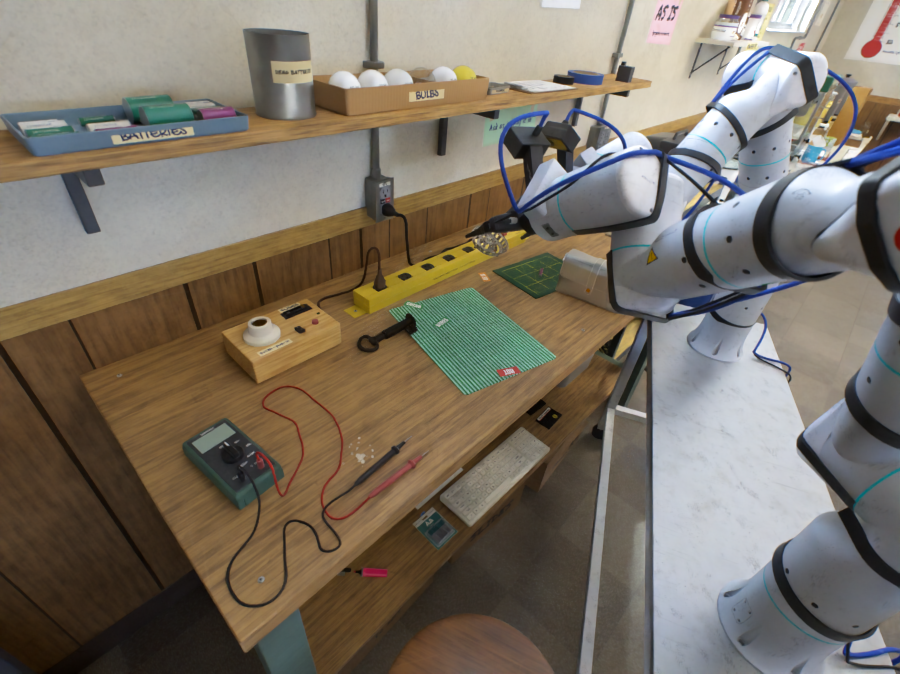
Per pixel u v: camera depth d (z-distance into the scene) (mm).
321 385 900
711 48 2415
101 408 811
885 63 4224
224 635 1320
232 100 844
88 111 640
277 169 970
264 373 881
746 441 1092
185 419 806
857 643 750
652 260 603
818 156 3525
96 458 976
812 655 663
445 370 960
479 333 1075
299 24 867
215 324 1028
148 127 590
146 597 1278
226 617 564
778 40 3257
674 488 968
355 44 966
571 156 920
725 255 490
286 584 600
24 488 896
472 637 815
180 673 1241
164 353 938
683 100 2471
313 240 1118
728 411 1171
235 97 845
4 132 591
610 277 703
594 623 1232
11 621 1010
